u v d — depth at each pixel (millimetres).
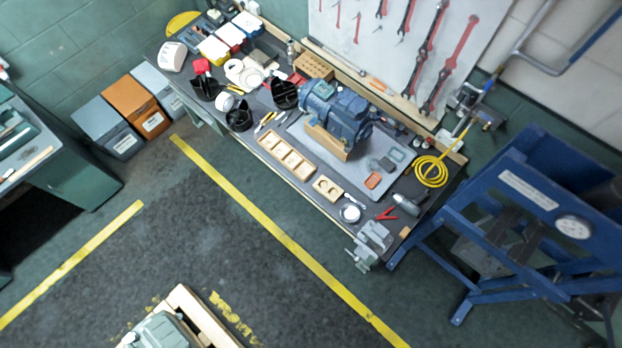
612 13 982
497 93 1452
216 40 2227
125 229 2695
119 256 2611
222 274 2550
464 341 2354
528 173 1117
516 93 1388
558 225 1157
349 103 1637
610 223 1030
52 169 2199
